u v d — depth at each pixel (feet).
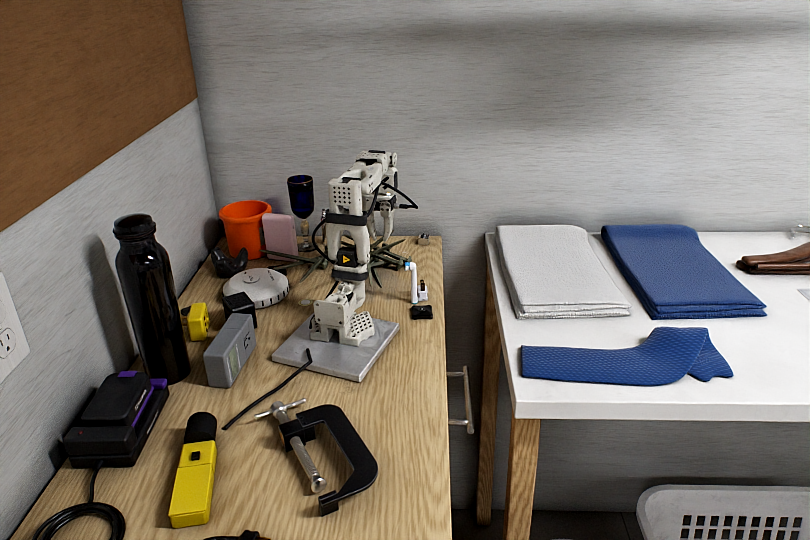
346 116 4.417
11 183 2.406
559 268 4.084
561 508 6.080
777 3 3.966
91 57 2.973
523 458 3.285
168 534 2.393
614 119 4.344
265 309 3.842
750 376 3.154
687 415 3.026
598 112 4.327
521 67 4.213
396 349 3.435
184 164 4.176
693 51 4.119
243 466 2.694
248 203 4.563
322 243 4.660
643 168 4.495
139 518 2.463
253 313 3.592
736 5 3.982
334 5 4.086
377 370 3.272
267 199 4.732
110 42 3.149
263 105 4.407
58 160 2.709
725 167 4.465
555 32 4.103
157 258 2.928
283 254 4.306
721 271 3.996
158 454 2.770
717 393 3.045
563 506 6.067
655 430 5.588
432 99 4.336
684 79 4.202
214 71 4.314
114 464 2.689
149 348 3.086
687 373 3.188
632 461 5.766
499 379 5.406
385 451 2.753
